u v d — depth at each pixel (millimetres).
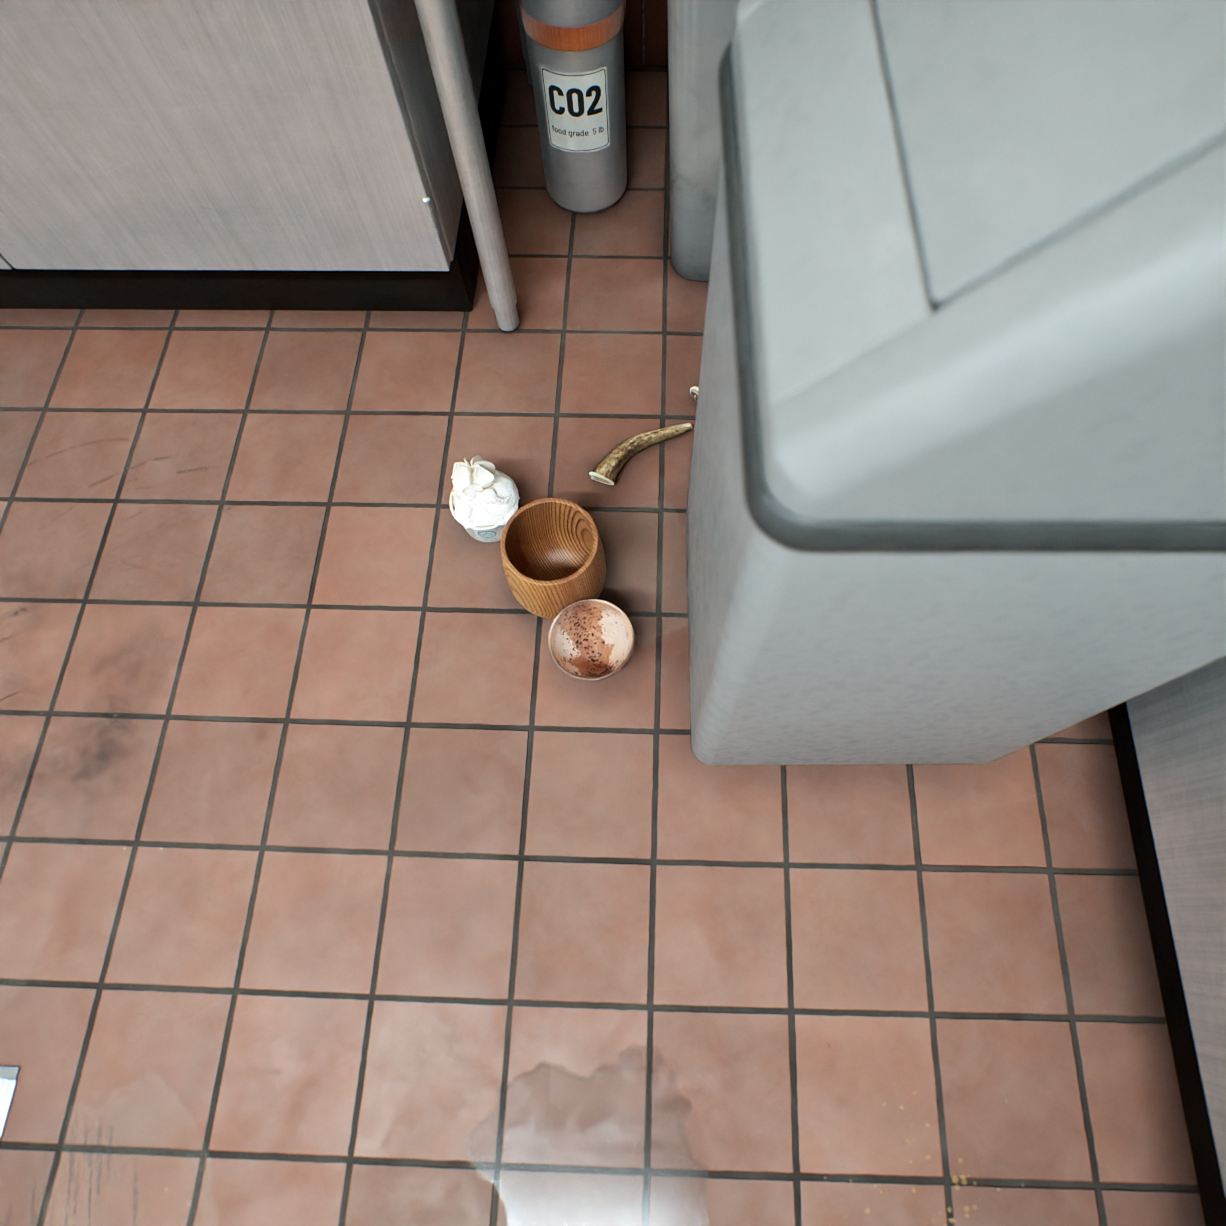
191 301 1185
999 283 267
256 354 1170
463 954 860
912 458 303
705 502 702
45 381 1156
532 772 934
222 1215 772
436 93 936
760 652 527
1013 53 285
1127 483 319
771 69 403
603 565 934
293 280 1140
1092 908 870
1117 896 874
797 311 343
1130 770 902
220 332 1186
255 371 1158
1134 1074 809
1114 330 242
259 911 878
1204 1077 672
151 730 957
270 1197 778
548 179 1236
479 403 1131
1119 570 400
